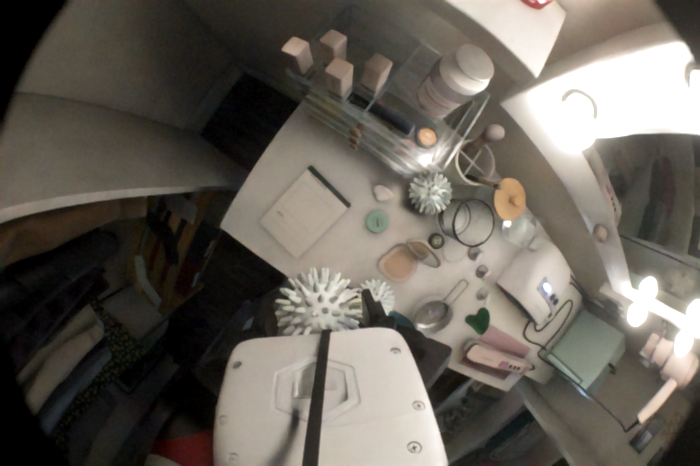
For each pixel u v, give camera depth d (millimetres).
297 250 443
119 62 307
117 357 521
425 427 67
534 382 897
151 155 435
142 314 921
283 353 108
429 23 210
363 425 69
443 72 177
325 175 428
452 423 983
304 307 179
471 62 157
